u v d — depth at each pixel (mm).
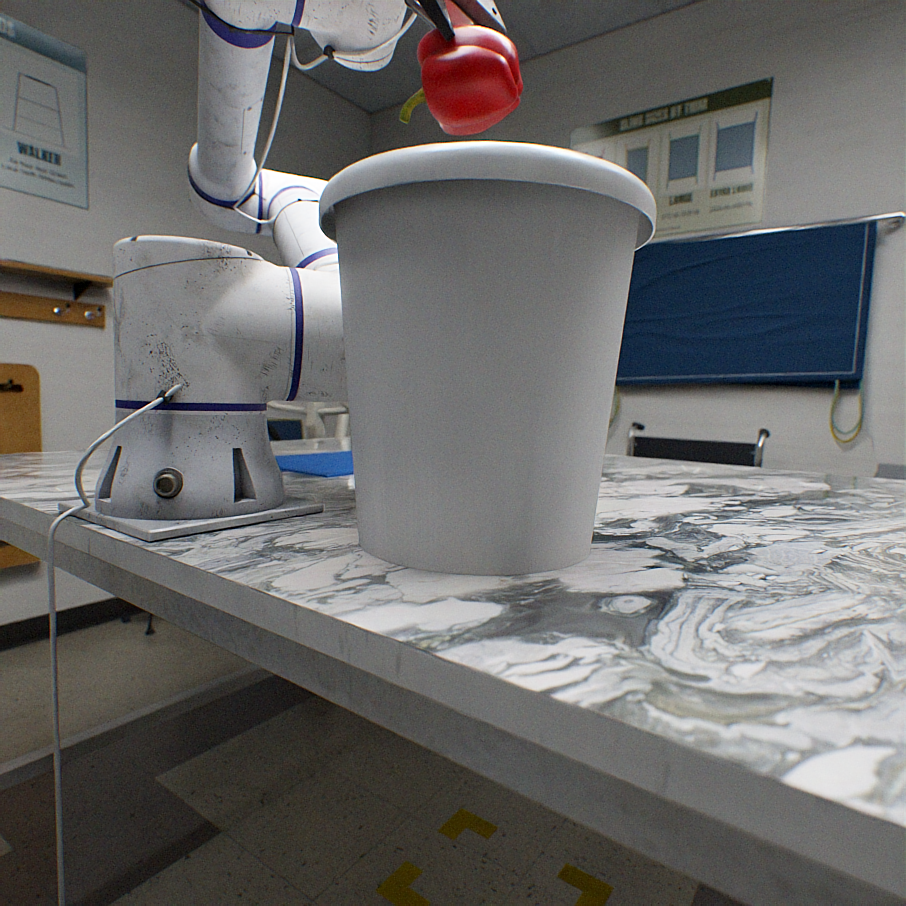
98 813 1385
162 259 584
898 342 2130
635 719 266
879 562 556
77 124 2277
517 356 446
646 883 1234
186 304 592
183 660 2180
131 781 1502
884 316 2150
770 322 2294
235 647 462
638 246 577
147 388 596
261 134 2937
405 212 441
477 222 427
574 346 462
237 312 613
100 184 2361
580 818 290
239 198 1050
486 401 450
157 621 2536
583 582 465
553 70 2841
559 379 460
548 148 414
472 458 458
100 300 2395
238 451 639
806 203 2270
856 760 240
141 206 2496
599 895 1200
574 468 488
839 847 216
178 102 2589
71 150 2268
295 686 2014
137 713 1420
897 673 322
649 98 2589
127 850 1278
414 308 450
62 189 2253
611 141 2696
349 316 507
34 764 1232
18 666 2092
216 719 1797
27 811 1384
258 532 596
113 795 1448
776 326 2283
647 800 269
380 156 433
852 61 2163
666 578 483
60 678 2017
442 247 434
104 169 2368
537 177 409
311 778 1536
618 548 578
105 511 603
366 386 494
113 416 2471
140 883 1194
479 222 427
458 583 453
